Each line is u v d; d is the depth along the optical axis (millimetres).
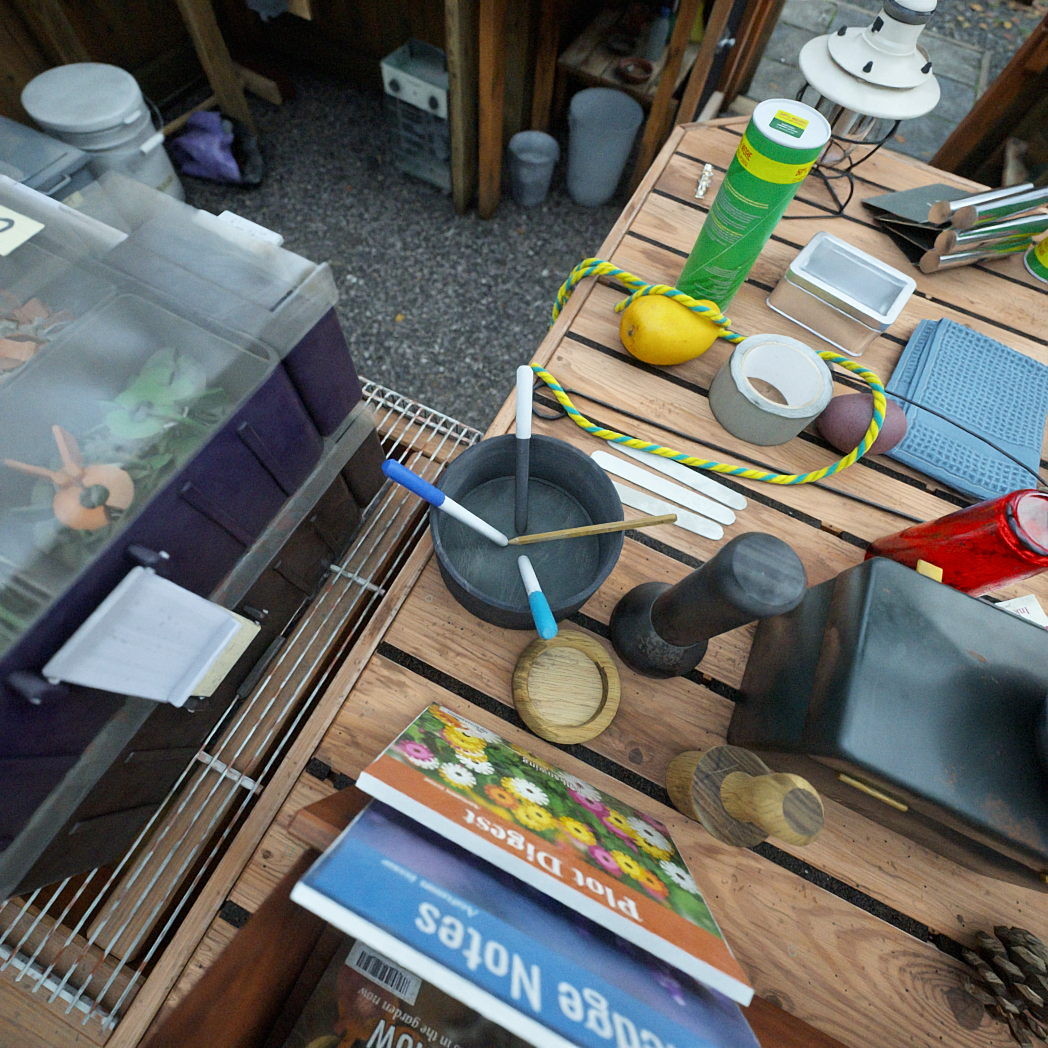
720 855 352
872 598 293
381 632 394
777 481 472
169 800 887
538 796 294
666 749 377
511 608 333
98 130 1368
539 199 1800
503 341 1561
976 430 494
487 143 1533
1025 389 520
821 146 399
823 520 466
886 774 255
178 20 1833
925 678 276
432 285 1636
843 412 463
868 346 559
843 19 2583
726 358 536
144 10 1728
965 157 1991
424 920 175
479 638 398
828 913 343
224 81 1583
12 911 321
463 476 400
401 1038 266
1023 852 255
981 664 282
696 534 450
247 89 1935
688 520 452
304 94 1975
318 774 352
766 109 412
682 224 617
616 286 566
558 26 1603
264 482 280
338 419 326
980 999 331
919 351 542
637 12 1882
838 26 2551
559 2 1539
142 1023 294
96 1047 306
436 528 352
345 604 415
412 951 159
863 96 509
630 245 593
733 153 683
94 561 203
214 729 362
